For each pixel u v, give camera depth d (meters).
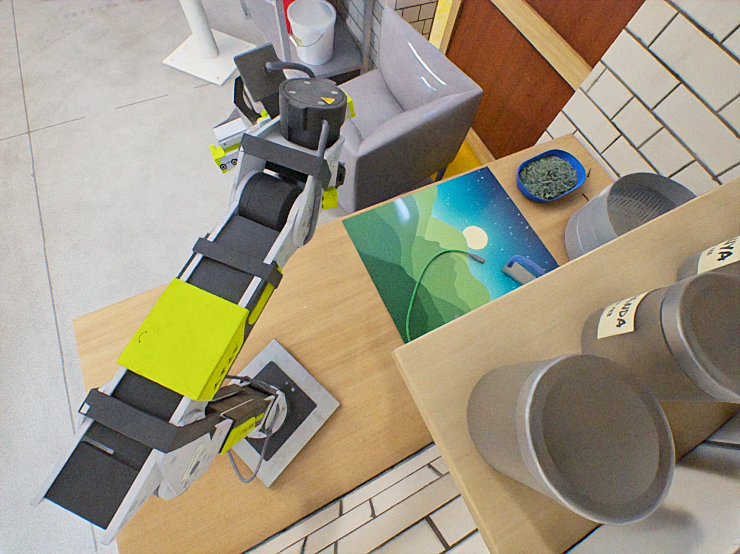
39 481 1.276
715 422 0.273
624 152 0.925
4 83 1.994
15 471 1.280
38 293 1.545
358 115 1.471
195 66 2.160
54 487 0.193
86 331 0.678
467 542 0.301
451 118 1.272
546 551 0.229
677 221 0.350
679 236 0.343
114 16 2.297
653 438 0.175
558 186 0.900
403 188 1.536
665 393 0.229
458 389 0.266
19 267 1.582
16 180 1.754
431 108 1.223
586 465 0.167
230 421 0.327
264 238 0.266
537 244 0.849
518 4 1.405
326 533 0.484
